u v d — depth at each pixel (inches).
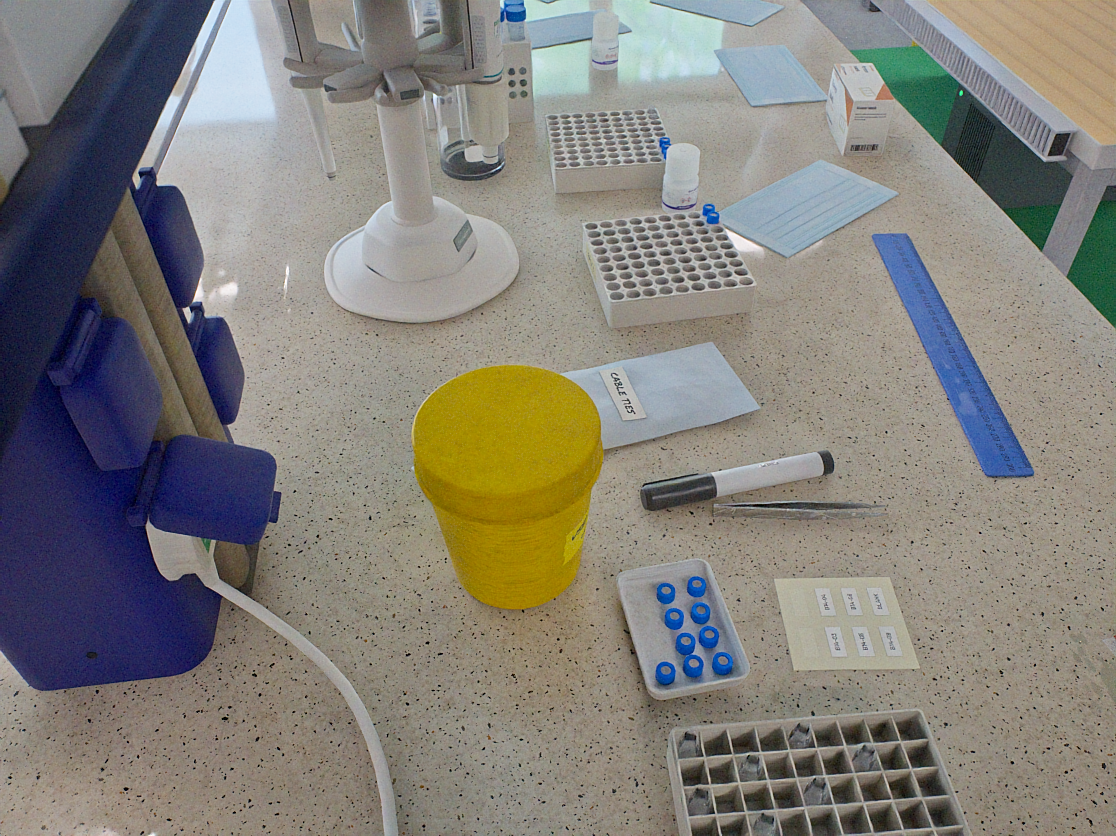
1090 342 28.22
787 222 33.60
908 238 32.63
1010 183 82.92
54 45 7.31
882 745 17.72
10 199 5.67
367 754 18.72
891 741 18.15
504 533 18.71
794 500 23.64
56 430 14.94
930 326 28.78
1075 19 55.44
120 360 15.10
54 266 5.62
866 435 25.37
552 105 41.86
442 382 27.43
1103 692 19.42
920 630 20.65
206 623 20.30
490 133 27.49
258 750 18.83
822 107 41.12
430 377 27.62
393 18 25.59
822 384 27.01
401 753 18.72
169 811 17.92
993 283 30.67
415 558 22.48
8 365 4.96
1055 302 29.80
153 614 18.54
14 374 5.02
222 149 39.22
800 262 31.85
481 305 30.33
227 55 47.19
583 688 19.74
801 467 23.71
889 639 20.45
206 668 20.29
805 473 23.76
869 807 16.96
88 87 6.93
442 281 30.26
